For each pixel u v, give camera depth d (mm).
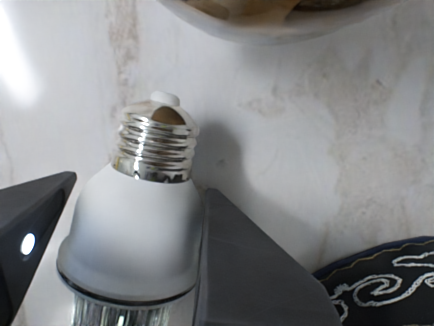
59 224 138
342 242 140
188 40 122
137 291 92
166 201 95
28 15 121
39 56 124
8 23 121
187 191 103
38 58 124
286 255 77
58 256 100
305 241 139
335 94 127
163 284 96
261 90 126
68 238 103
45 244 93
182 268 101
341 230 138
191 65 124
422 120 129
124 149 96
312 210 137
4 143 131
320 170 133
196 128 101
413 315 97
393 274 117
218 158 132
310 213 137
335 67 124
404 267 119
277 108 128
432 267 114
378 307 105
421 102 127
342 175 133
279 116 128
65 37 122
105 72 125
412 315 97
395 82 126
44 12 121
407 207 136
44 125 129
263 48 123
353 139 130
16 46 123
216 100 127
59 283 144
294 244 140
